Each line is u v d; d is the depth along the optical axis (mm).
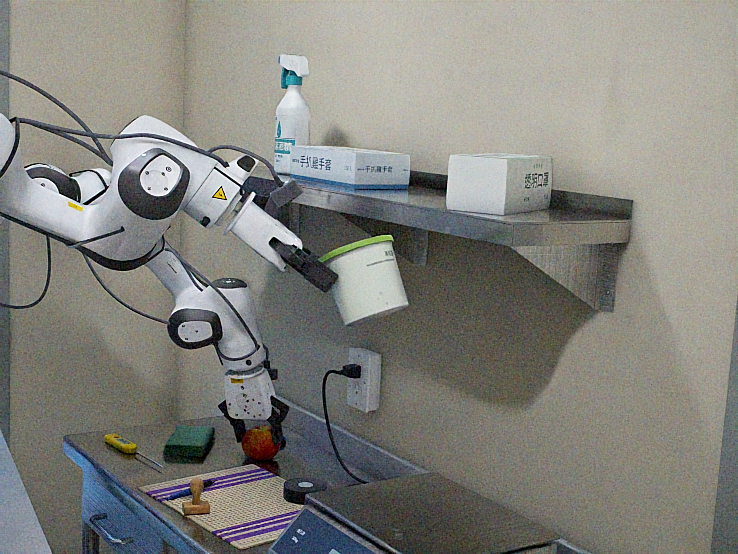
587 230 1653
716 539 1586
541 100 1858
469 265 2037
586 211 1776
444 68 2072
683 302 1627
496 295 1977
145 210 1473
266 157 2661
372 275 1582
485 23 1968
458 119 2044
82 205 1567
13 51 2772
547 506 1892
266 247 1567
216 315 2233
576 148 1795
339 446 2402
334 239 2422
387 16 2217
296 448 2447
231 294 2226
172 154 1541
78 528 3073
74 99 2876
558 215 1710
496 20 1943
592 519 1803
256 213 1566
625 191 1711
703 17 1573
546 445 1887
